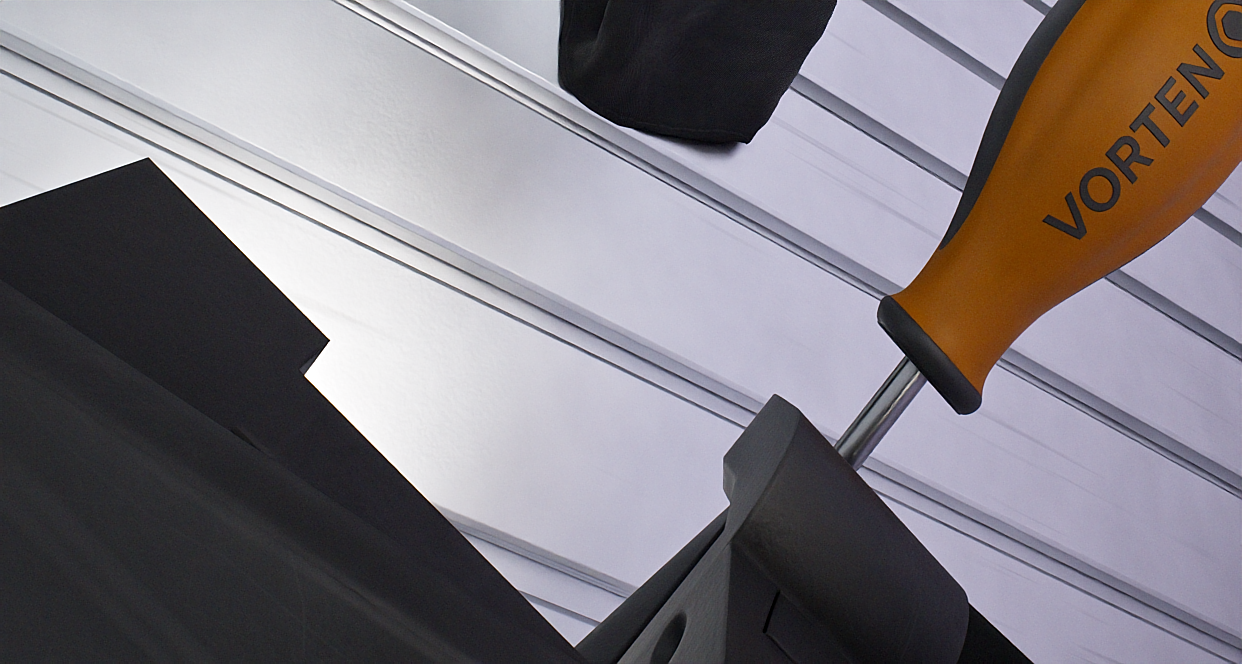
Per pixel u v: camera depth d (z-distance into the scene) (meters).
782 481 0.070
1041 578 0.306
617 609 0.105
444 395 0.239
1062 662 0.297
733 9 0.339
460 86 0.279
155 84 0.237
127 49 0.237
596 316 0.269
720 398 0.290
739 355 0.287
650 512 0.252
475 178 0.269
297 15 0.263
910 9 0.400
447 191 0.263
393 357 0.237
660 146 0.306
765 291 0.301
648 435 0.261
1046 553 0.323
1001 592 0.297
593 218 0.282
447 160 0.267
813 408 0.291
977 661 0.094
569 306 0.267
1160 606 0.336
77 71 0.233
